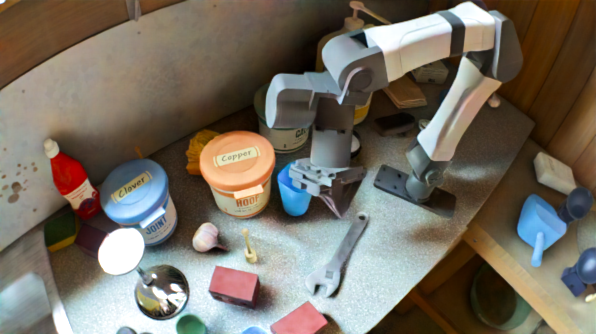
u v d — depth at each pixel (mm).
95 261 522
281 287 534
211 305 501
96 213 585
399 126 793
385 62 346
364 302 523
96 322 444
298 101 384
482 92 432
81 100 484
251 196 564
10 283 439
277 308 509
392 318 1360
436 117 520
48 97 422
